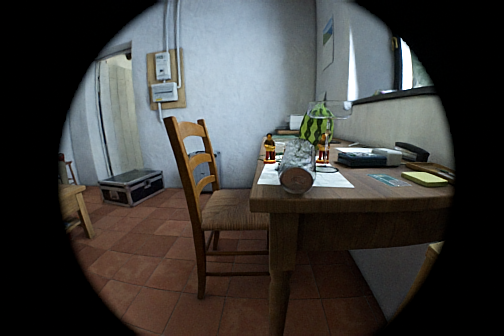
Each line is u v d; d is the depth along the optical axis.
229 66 1.974
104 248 1.178
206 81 2.035
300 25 1.795
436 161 0.505
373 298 0.804
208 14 1.801
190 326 0.706
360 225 0.347
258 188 0.324
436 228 0.341
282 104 2.066
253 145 2.229
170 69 1.986
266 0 1.727
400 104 0.677
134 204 1.883
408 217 0.336
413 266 0.580
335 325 0.696
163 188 2.346
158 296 0.848
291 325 0.717
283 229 0.338
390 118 0.753
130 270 1.004
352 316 0.727
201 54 1.945
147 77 2.044
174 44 1.917
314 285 0.926
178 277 0.984
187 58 1.963
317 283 0.938
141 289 0.878
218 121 2.167
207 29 1.855
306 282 0.950
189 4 1.763
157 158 2.351
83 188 1.200
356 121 1.083
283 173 0.286
